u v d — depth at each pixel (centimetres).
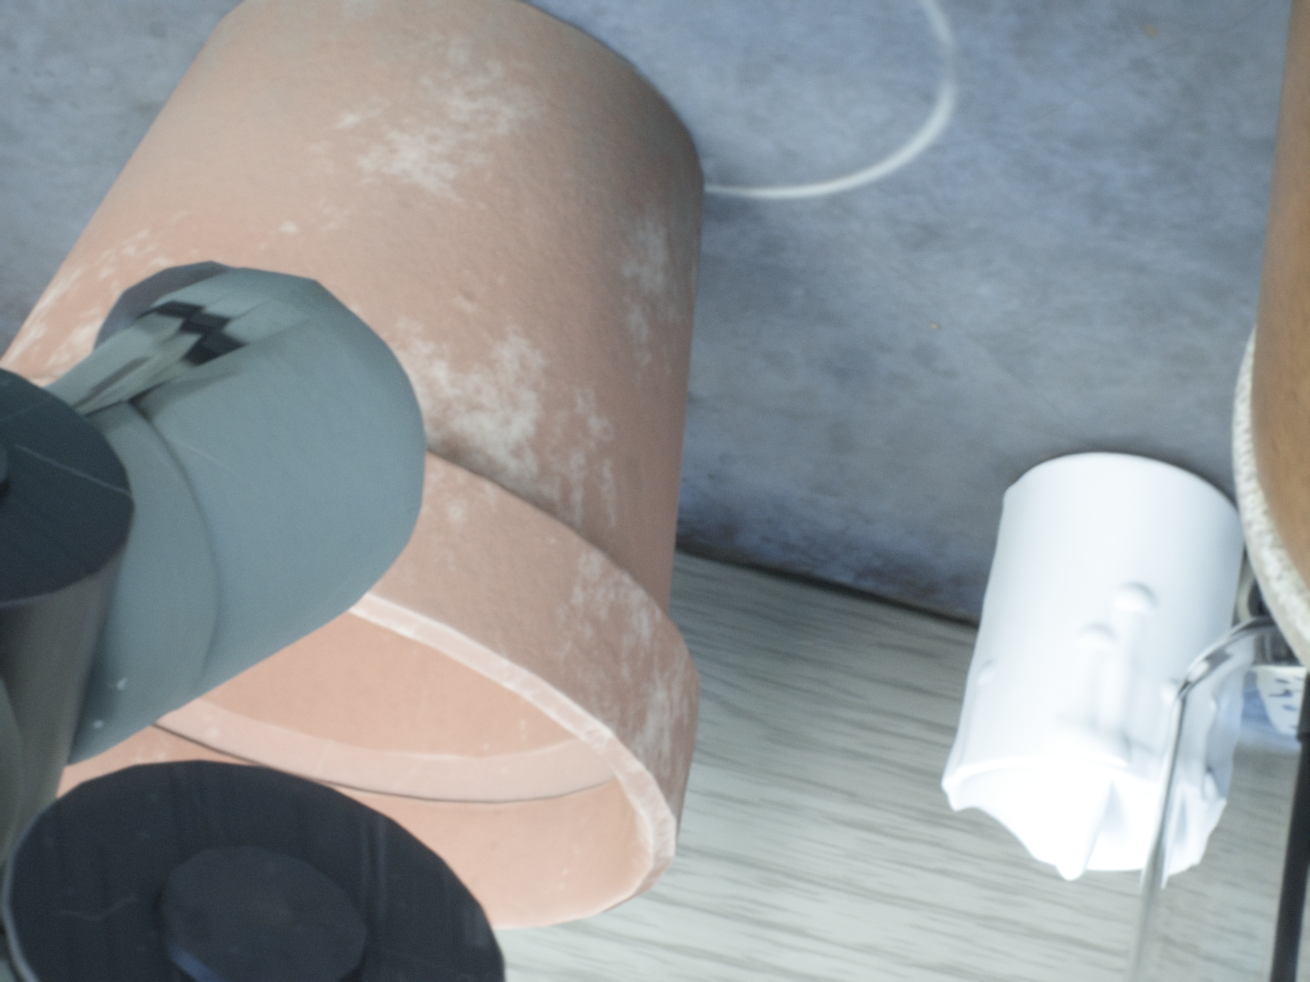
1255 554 31.3
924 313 42.1
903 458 45.9
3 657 9.6
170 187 35.9
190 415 10.9
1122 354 41.7
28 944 8.2
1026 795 43.6
